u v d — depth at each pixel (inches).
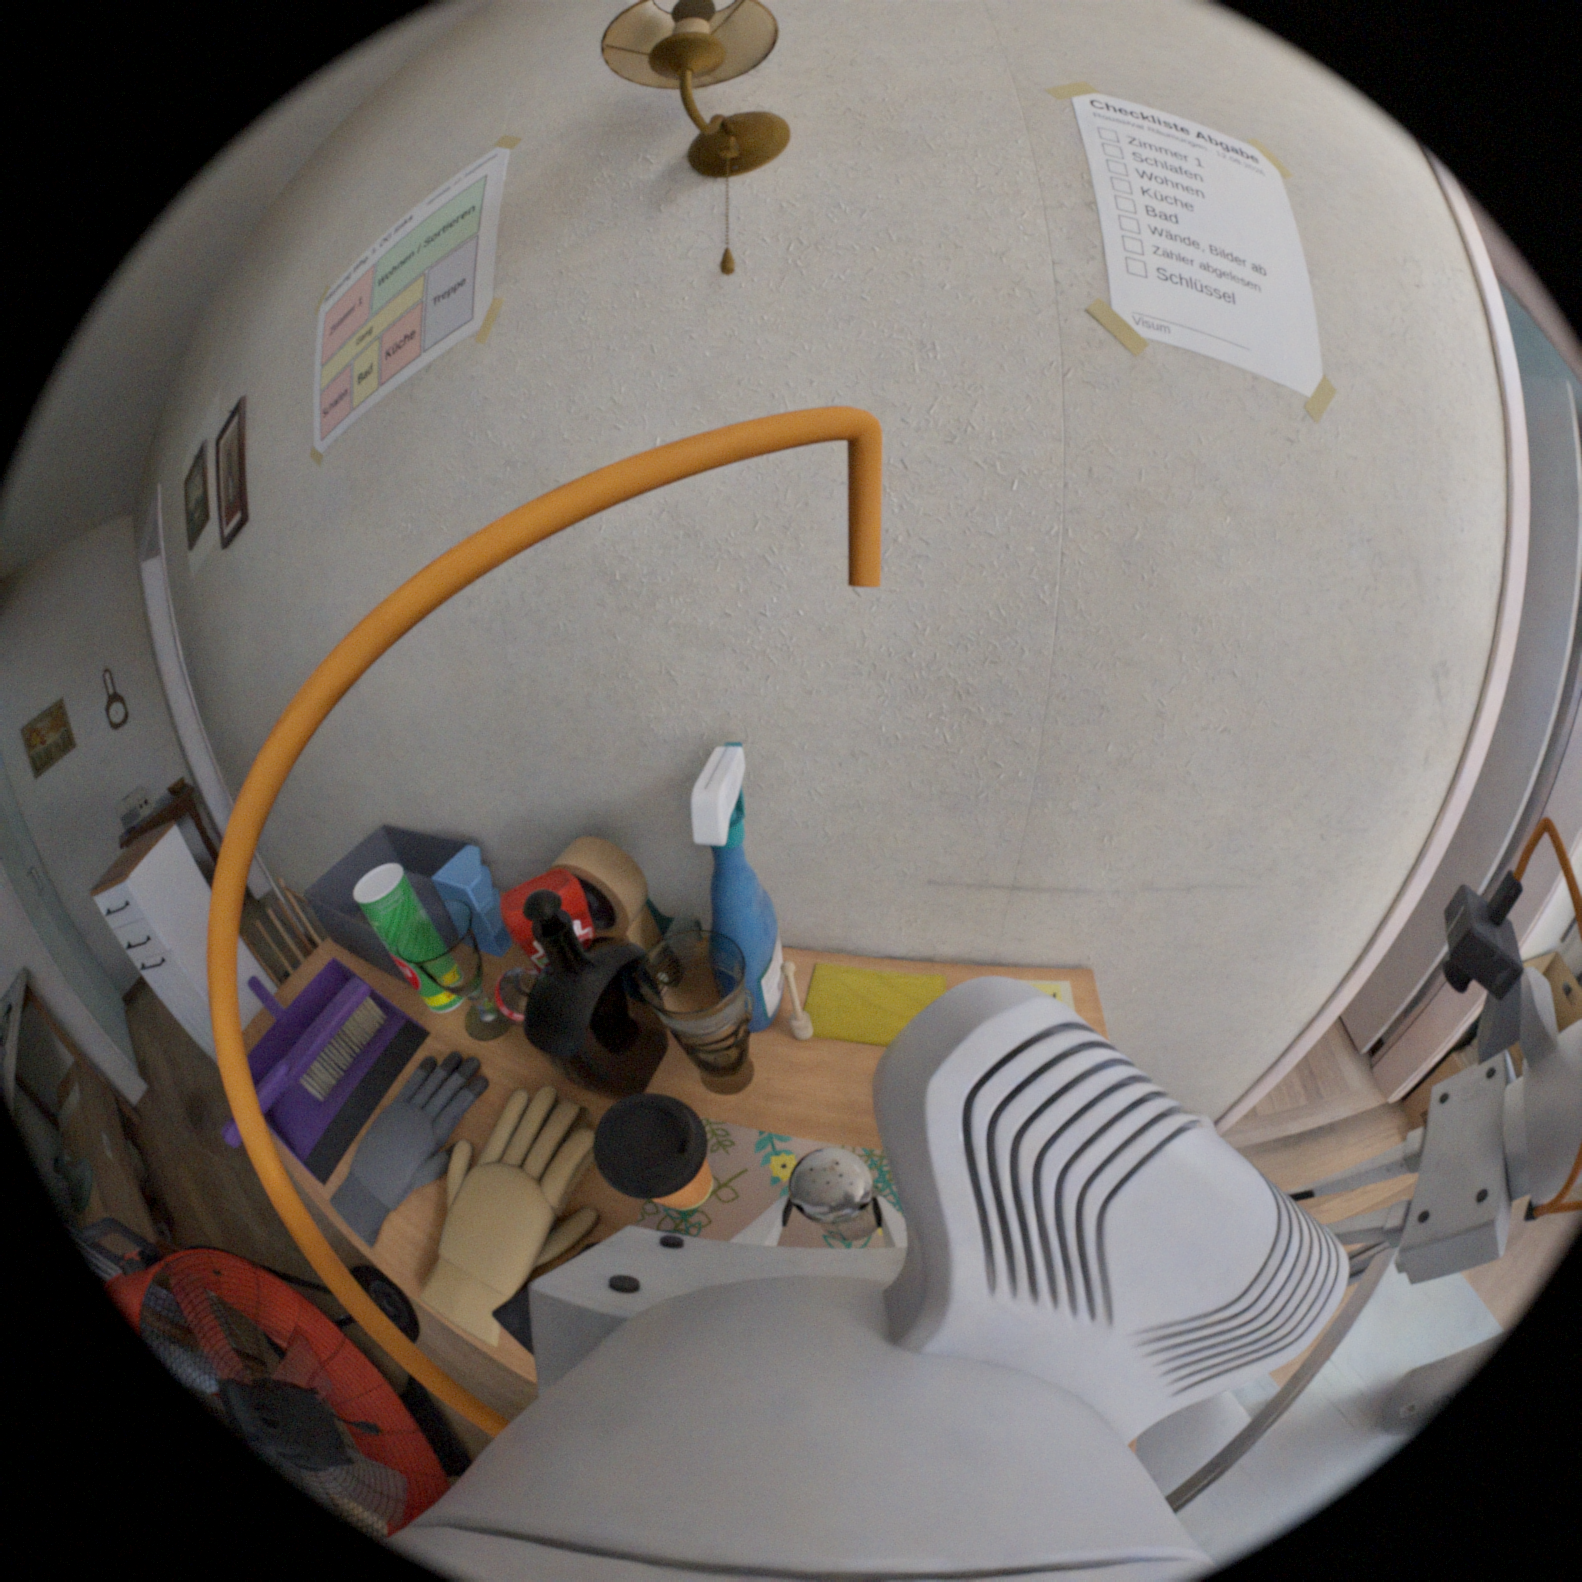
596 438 13.17
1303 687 12.25
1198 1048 22.11
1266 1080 22.53
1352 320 4.75
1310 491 9.09
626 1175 9.18
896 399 11.41
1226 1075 23.26
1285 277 5.17
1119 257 7.23
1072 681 14.48
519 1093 13.60
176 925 22.03
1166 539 11.59
